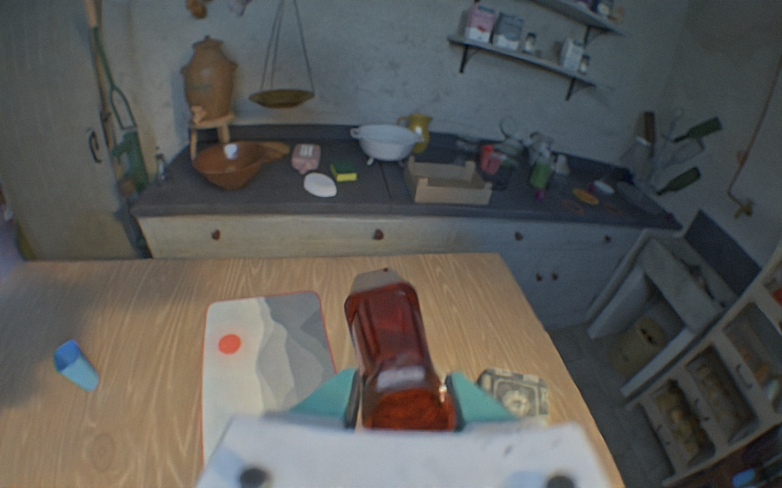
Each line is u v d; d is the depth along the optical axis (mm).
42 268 533
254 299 664
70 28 543
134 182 935
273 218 946
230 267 726
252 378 518
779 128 713
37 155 776
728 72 930
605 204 1331
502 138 1533
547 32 1174
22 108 601
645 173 1686
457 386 97
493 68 1276
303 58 1105
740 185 1013
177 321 569
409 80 1261
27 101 601
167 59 925
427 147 1441
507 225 1163
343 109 1293
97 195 1054
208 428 419
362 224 1033
